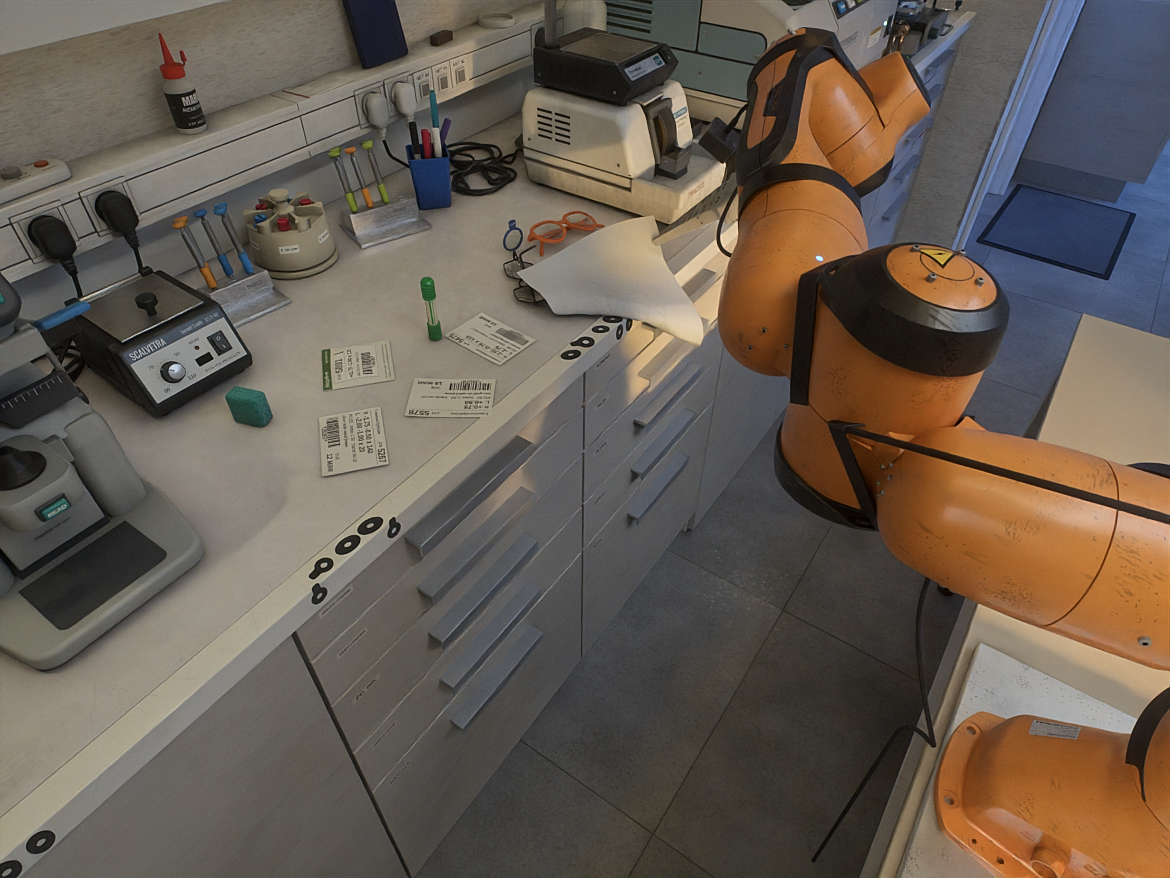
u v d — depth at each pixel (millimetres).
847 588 1809
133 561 676
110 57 913
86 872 621
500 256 1136
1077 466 422
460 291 1063
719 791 1456
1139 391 1151
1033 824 610
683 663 1656
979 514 418
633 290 1047
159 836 679
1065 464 423
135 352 817
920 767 724
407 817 1126
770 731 1546
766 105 684
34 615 635
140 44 935
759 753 1512
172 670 629
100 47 900
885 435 478
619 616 1743
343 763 903
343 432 843
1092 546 402
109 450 679
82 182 881
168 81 943
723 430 1763
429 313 946
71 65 883
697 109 1508
